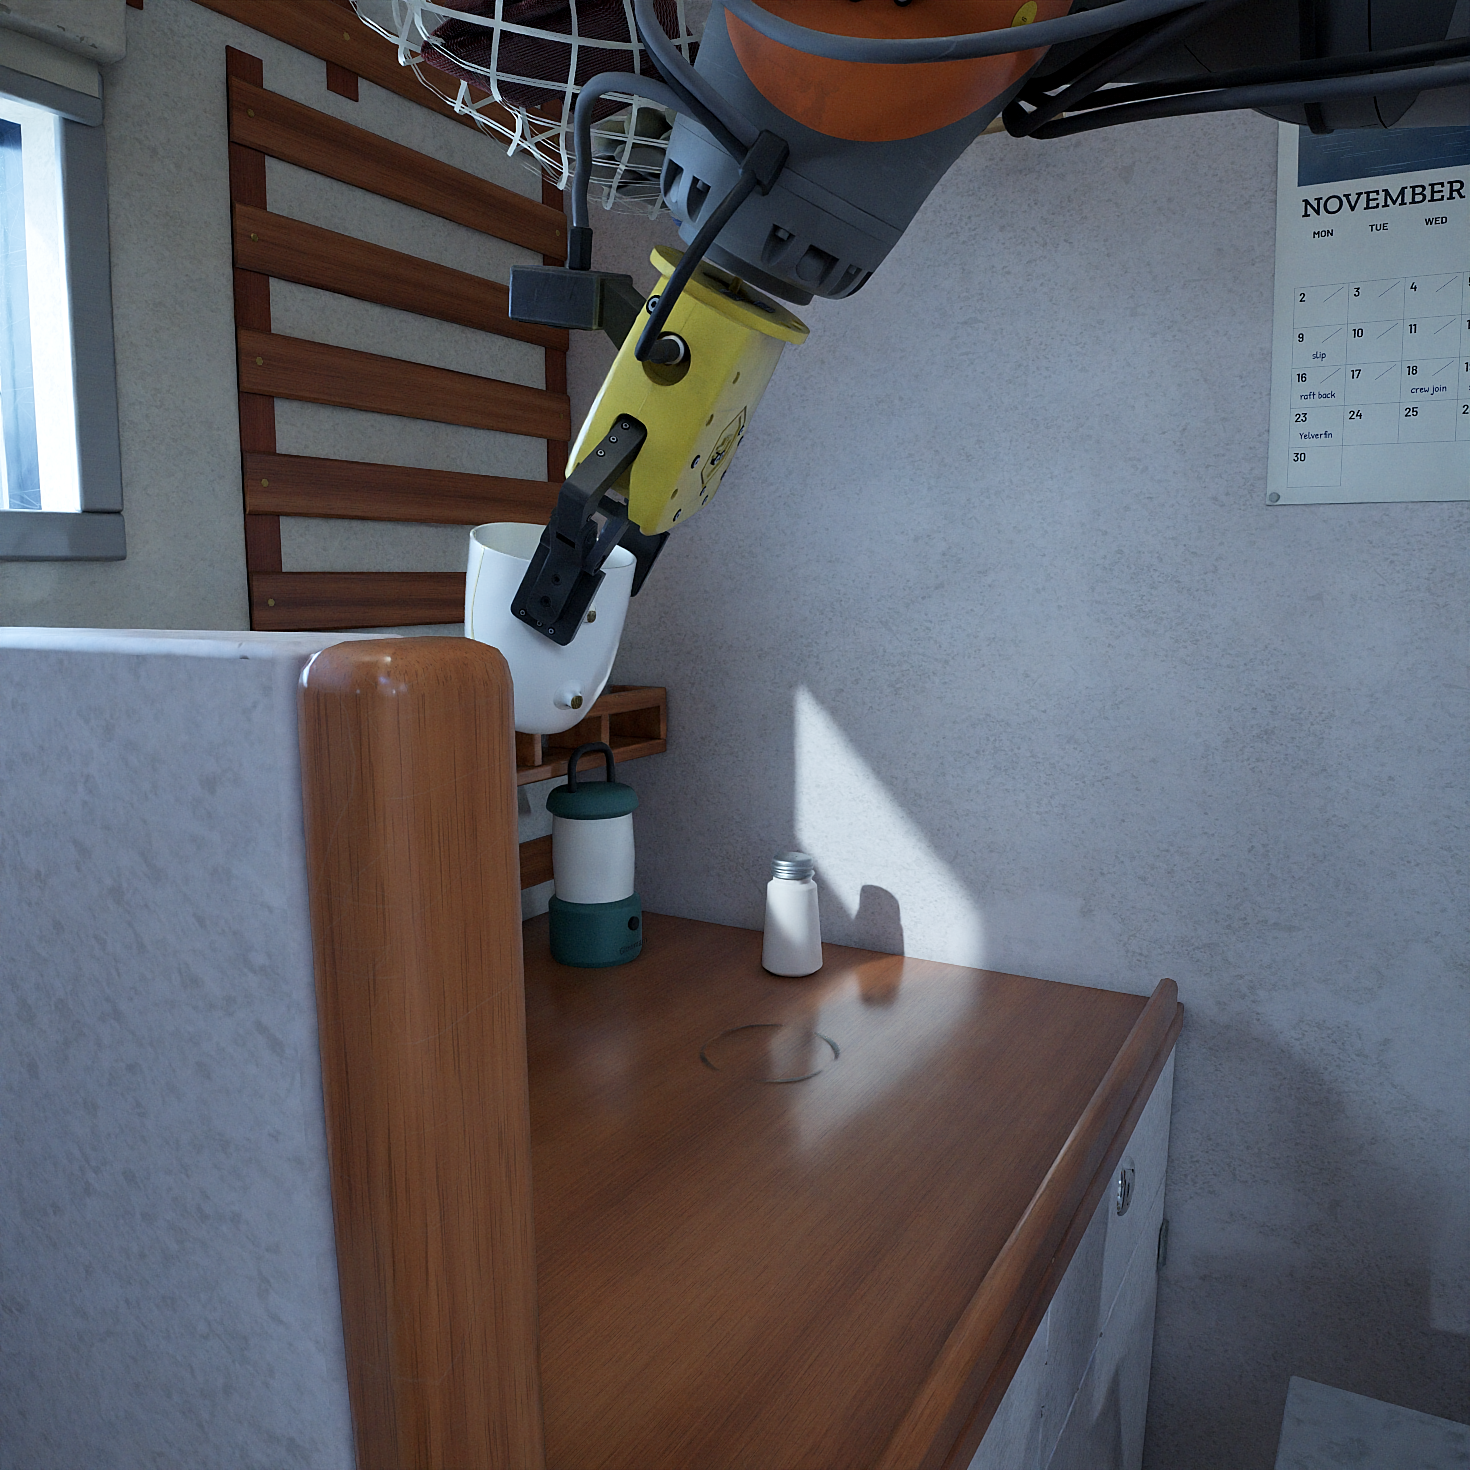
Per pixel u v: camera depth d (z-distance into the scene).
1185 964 0.950
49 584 0.750
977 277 0.968
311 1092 0.188
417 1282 0.180
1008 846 1.019
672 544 1.165
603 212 1.158
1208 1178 0.961
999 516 0.986
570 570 0.483
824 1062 0.838
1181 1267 0.983
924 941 1.074
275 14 0.854
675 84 0.391
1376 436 0.827
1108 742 0.962
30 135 0.745
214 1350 0.215
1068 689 0.974
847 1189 0.660
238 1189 0.203
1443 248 0.788
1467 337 0.788
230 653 0.184
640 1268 0.583
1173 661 0.926
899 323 1.010
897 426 1.024
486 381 1.092
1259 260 0.853
